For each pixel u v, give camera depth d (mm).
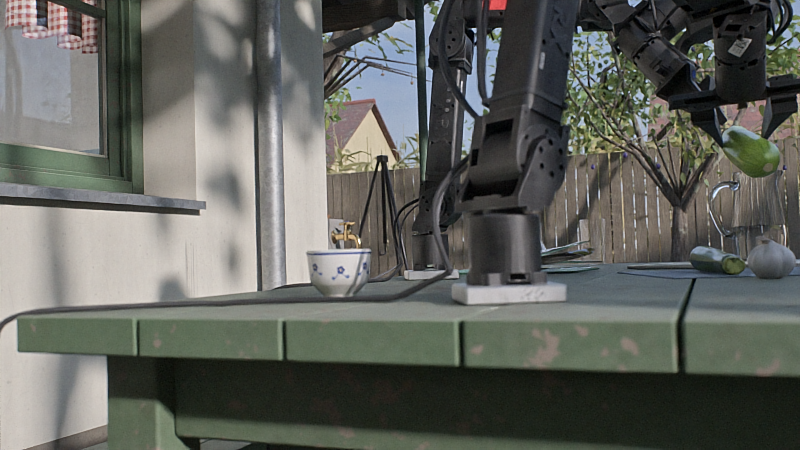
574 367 450
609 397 509
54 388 1660
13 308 1572
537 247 611
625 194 7761
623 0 1096
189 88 2172
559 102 639
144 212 1951
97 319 595
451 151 1183
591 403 514
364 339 504
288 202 2627
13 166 1829
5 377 1547
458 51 1171
